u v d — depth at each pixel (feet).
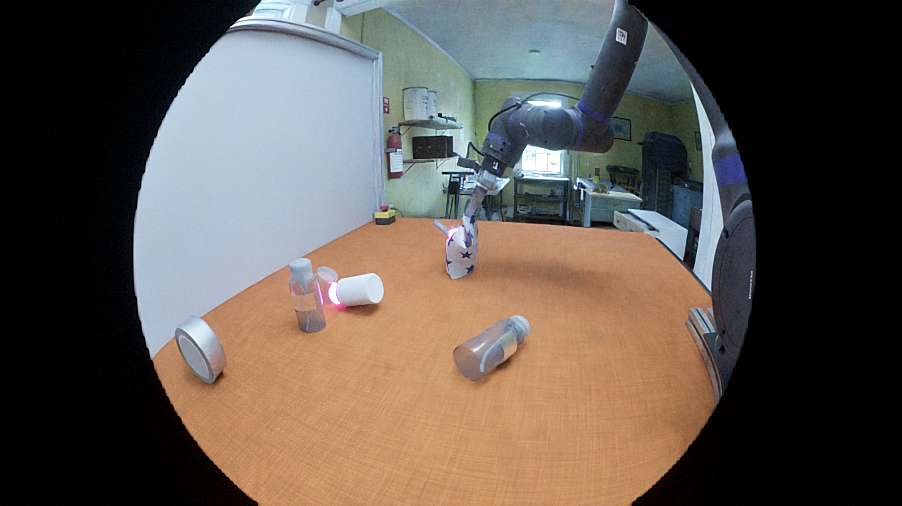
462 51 10.633
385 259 3.125
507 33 8.214
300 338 1.775
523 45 9.352
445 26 7.784
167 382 0.977
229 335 1.709
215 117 1.776
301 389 1.336
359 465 0.939
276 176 2.733
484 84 15.932
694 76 0.545
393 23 6.440
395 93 7.309
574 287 2.384
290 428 1.070
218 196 2.035
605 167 15.473
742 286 0.500
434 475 0.915
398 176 7.340
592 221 11.015
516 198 17.409
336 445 1.026
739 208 0.500
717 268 0.644
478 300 2.260
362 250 3.416
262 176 2.540
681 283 2.264
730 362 0.785
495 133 2.312
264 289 2.445
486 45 9.737
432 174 10.621
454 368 1.547
